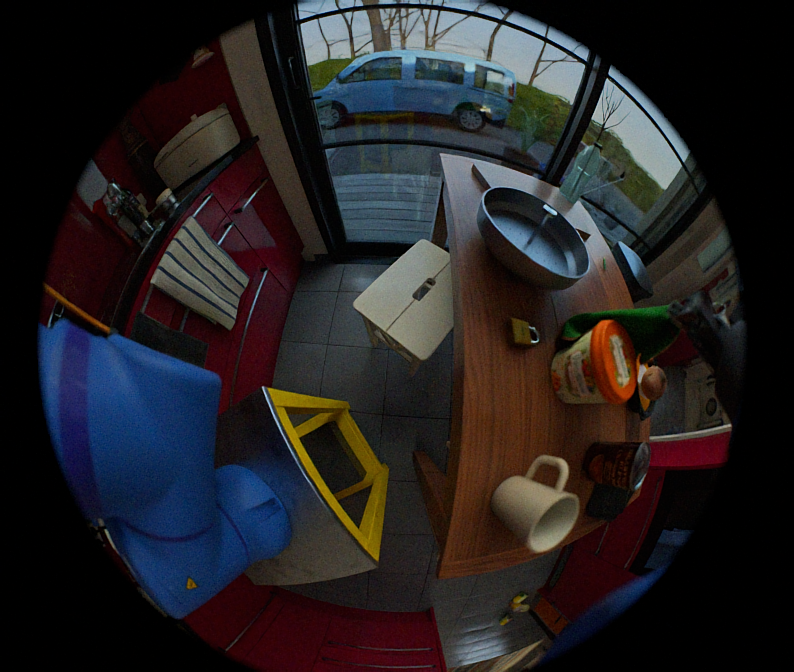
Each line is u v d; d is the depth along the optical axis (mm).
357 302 651
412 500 833
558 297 302
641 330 132
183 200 260
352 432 807
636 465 103
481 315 290
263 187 600
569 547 537
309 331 1108
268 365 971
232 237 533
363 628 331
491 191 283
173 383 97
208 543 80
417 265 693
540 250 297
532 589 477
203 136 202
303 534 231
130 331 204
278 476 266
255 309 760
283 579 184
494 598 509
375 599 579
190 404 112
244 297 676
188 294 364
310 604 478
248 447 279
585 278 320
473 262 321
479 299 299
